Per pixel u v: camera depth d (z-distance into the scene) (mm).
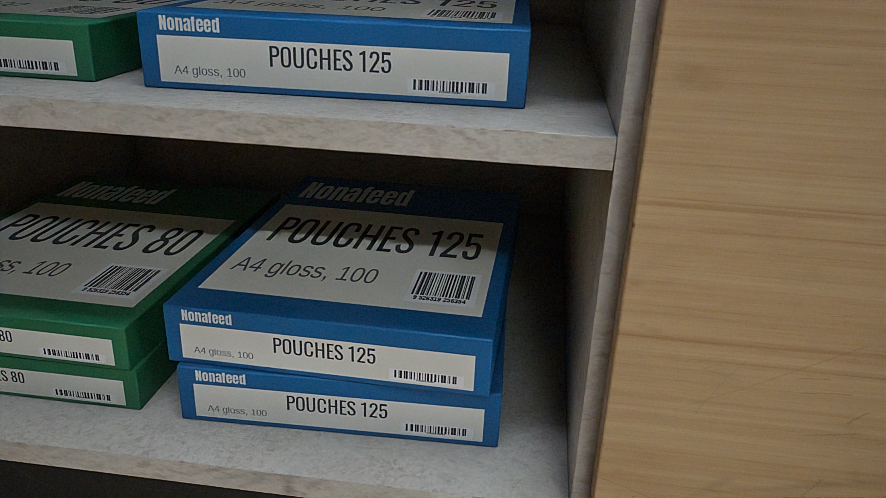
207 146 1024
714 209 378
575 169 766
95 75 470
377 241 652
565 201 928
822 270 383
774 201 373
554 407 589
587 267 510
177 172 1044
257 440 537
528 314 733
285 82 453
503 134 398
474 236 671
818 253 380
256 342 529
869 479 425
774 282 389
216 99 439
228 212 761
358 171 1009
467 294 562
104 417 555
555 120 422
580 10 895
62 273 615
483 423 533
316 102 442
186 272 626
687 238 386
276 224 680
